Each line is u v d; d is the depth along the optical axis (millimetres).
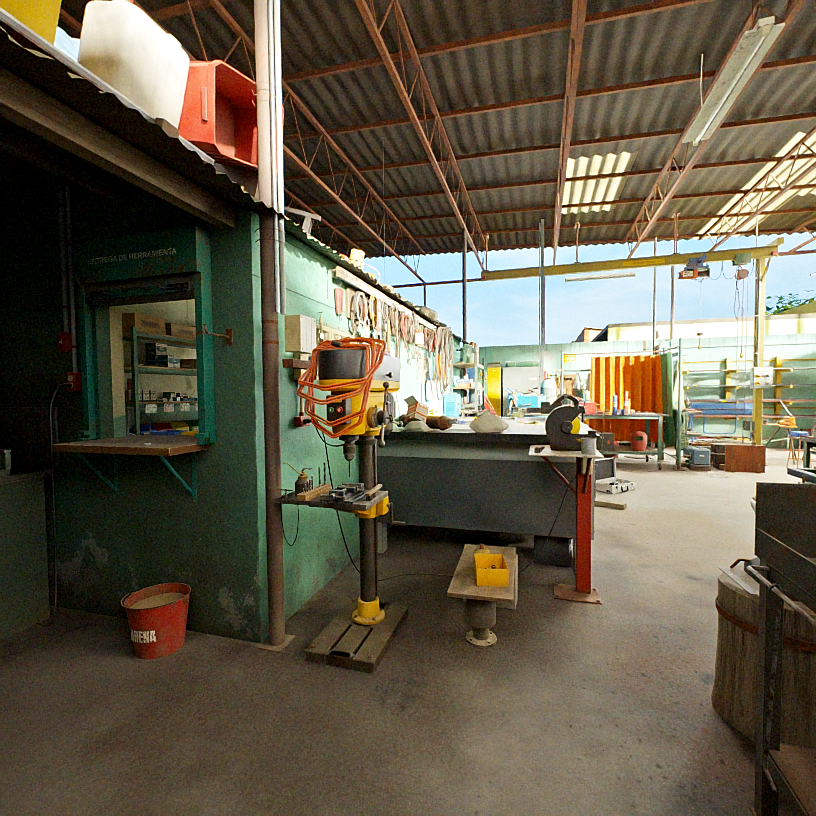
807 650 1412
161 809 1284
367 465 2205
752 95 5038
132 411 2544
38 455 2459
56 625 2322
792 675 1447
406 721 1618
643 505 4636
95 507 2413
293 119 5769
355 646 2007
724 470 6594
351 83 5071
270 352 2049
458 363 6540
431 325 5137
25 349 2521
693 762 1428
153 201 2212
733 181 7024
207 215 1927
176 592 2238
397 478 3197
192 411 5182
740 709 1562
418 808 1279
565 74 4803
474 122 5692
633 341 9737
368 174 7192
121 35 1562
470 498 3047
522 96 5199
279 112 2041
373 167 6885
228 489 2151
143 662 1992
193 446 2070
